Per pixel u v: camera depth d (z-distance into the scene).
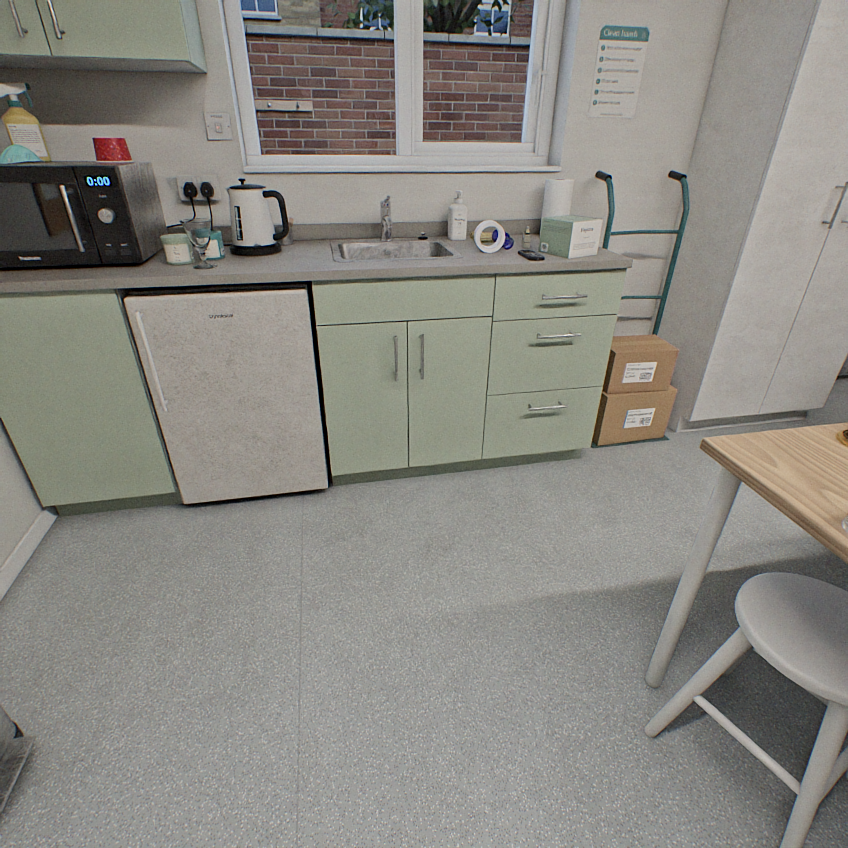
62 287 1.440
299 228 2.023
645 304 2.527
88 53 1.421
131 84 1.713
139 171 1.634
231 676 1.332
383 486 2.072
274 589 1.591
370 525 1.860
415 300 1.685
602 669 1.356
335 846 1.011
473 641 1.430
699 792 1.100
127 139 1.785
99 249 1.532
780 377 2.347
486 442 2.034
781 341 2.243
